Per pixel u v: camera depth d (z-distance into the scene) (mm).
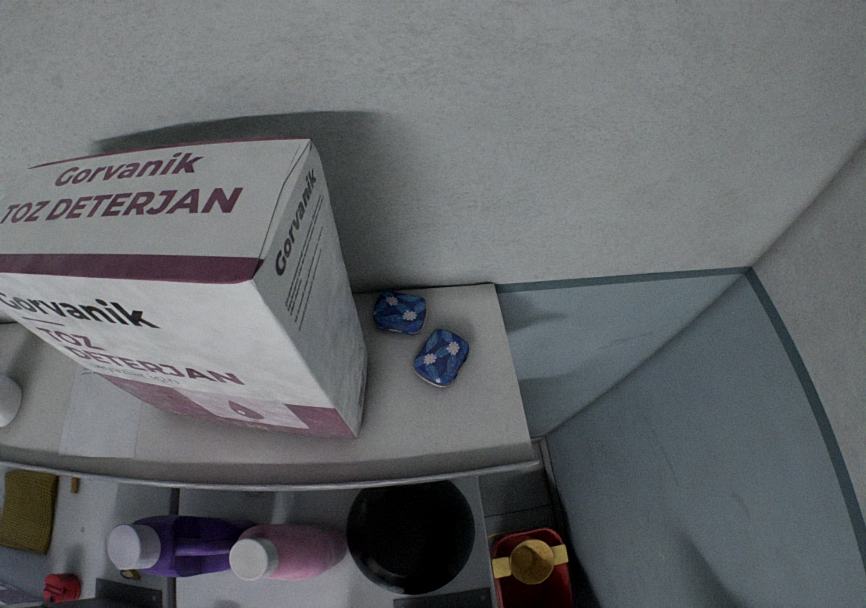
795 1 164
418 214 347
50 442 303
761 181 339
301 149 163
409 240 377
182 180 151
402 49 213
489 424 359
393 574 441
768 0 169
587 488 1150
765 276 480
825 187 349
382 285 438
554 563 1109
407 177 308
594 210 366
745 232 425
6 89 155
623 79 240
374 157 286
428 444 346
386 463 334
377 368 389
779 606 366
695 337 663
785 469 423
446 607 508
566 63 229
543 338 627
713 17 189
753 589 431
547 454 1506
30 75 156
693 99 252
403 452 341
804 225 395
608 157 306
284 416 279
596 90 248
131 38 166
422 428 355
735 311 552
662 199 359
